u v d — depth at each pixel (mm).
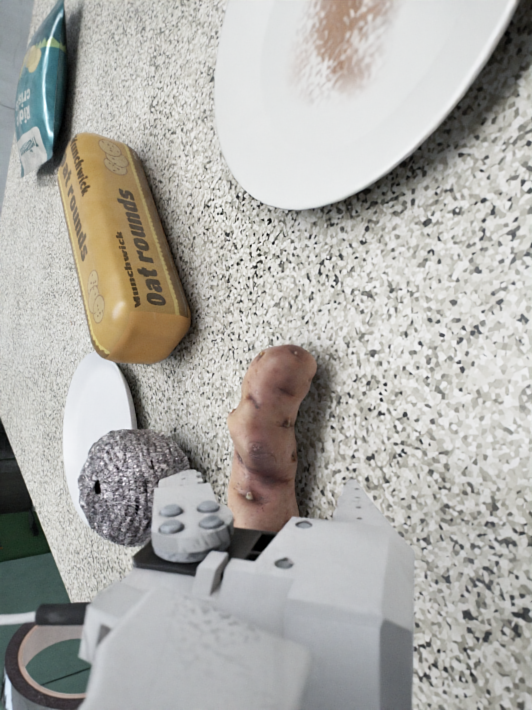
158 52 417
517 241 186
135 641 74
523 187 185
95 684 66
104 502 311
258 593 107
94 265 340
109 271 330
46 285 625
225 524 126
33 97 568
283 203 258
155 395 395
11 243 772
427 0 211
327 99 254
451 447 202
